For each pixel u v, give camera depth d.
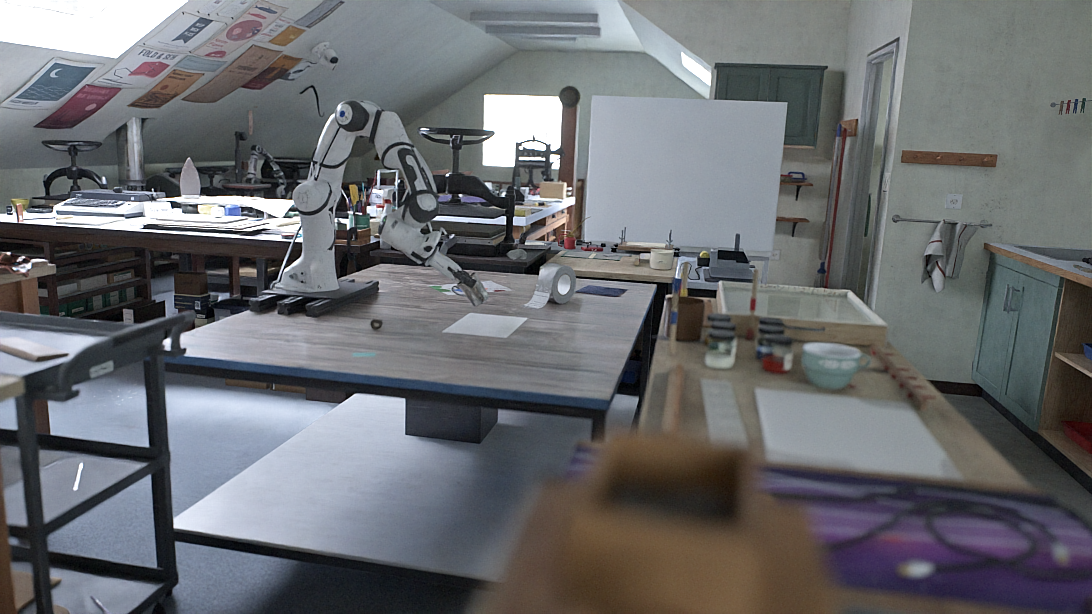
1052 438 3.610
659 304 3.754
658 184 4.644
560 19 7.518
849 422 1.473
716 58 6.419
